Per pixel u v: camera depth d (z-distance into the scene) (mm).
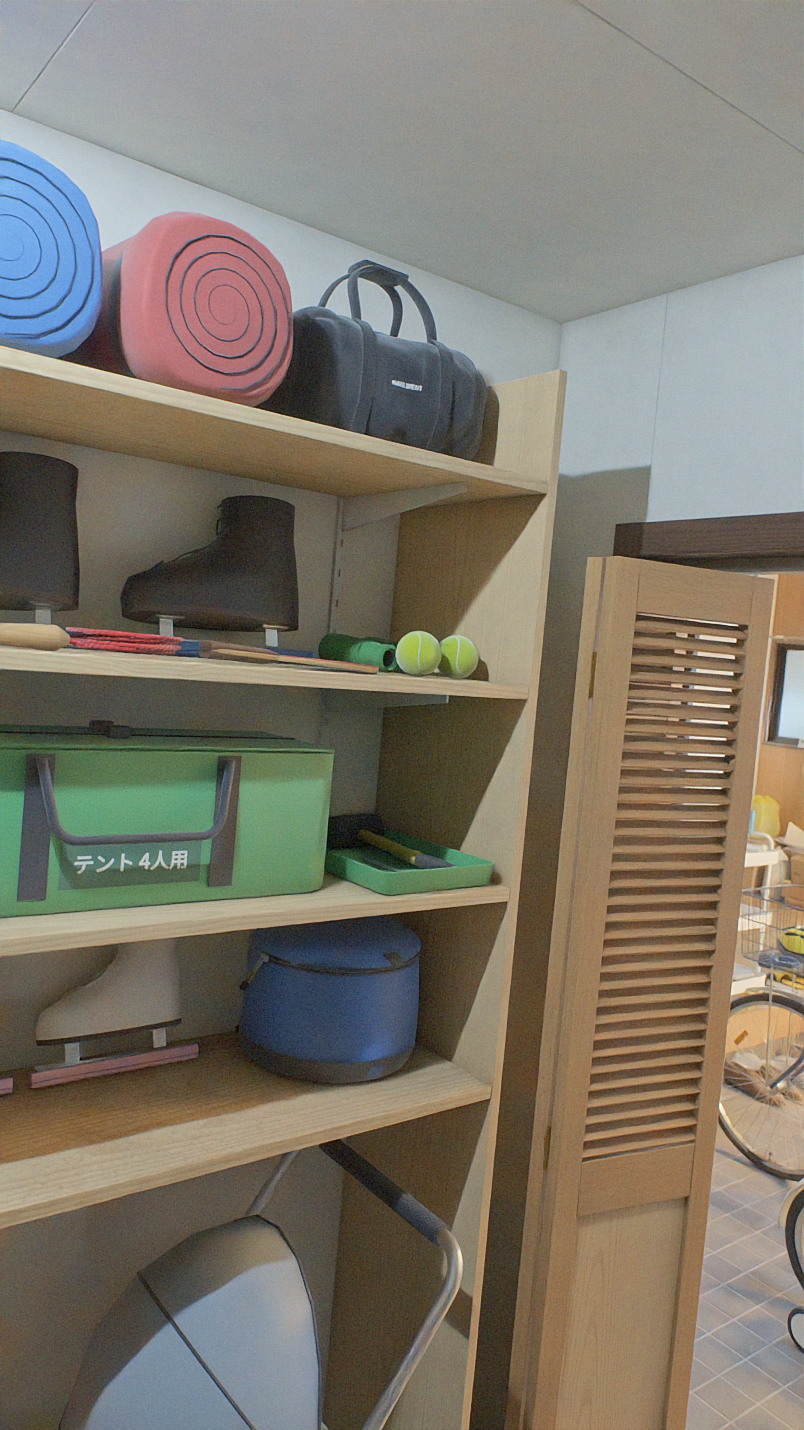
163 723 1511
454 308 1765
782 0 964
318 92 1193
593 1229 1603
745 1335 2758
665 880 1601
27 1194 1105
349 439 1238
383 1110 1382
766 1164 3694
